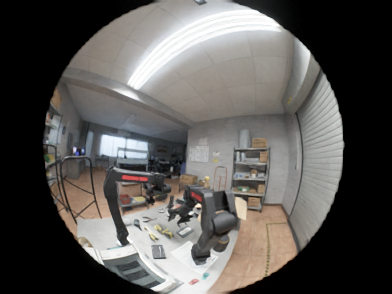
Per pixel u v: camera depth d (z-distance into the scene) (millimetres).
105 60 423
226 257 176
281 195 1382
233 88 1372
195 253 172
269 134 1878
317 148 378
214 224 141
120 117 2808
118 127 4179
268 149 1690
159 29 309
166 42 506
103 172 2943
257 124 2106
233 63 818
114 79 938
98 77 629
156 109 2000
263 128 1994
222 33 345
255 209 1566
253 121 2182
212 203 174
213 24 249
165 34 406
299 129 873
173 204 737
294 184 969
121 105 1954
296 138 1075
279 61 411
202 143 3085
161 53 666
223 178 2494
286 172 1442
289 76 527
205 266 130
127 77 1020
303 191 556
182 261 166
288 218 646
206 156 2921
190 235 381
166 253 207
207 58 818
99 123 3151
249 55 586
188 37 457
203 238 167
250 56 595
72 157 241
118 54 462
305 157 697
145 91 1552
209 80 1275
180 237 355
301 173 753
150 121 3440
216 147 2773
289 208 830
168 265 126
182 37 455
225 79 1187
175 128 4362
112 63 566
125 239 172
